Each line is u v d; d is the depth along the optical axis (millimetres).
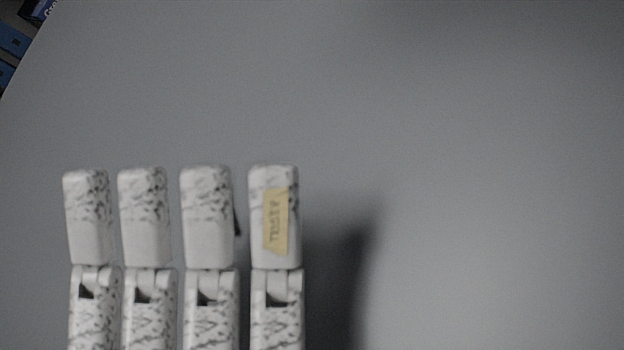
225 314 117
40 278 256
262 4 231
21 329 252
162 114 241
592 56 131
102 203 121
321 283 155
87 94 306
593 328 105
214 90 224
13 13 856
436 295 133
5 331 265
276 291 120
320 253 159
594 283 109
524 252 124
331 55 191
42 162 311
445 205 142
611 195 114
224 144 205
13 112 405
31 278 264
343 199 163
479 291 127
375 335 138
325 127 179
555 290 115
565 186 123
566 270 115
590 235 114
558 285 115
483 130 144
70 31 390
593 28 133
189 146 218
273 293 120
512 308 120
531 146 133
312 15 207
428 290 135
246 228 181
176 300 127
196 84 234
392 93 168
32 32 915
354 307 145
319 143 177
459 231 137
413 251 142
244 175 192
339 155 170
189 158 214
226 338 115
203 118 220
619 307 103
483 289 126
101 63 313
